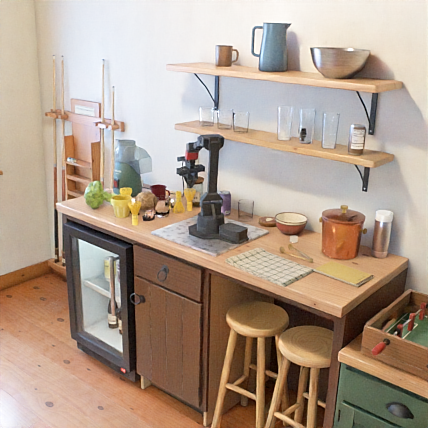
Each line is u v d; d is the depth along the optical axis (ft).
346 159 7.571
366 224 8.320
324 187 8.637
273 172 9.188
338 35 7.910
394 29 7.382
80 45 11.576
